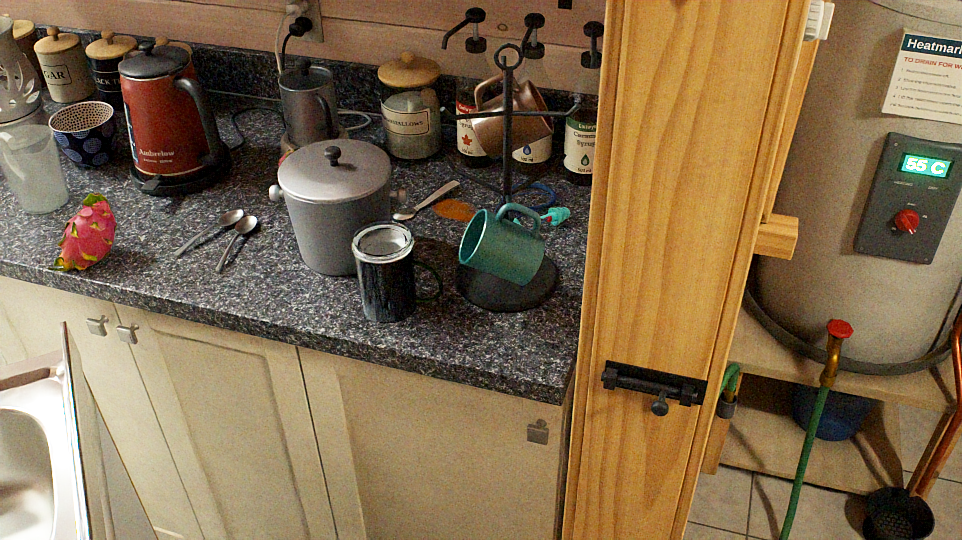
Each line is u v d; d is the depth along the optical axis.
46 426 1.167
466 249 1.194
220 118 1.685
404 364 1.180
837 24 1.503
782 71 0.650
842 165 1.589
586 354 0.900
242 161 1.556
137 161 1.458
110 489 1.455
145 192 1.474
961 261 1.642
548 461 1.244
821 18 0.741
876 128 1.503
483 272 1.271
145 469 1.664
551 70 1.535
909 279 1.650
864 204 1.592
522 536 1.384
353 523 1.525
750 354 1.844
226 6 1.672
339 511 1.514
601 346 0.879
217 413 1.454
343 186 1.206
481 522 1.408
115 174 1.528
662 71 0.676
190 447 1.540
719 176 0.717
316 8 1.598
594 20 1.452
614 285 0.825
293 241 1.364
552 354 1.159
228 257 1.333
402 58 1.469
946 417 1.786
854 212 1.614
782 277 1.839
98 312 1.369
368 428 1.343
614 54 0.685
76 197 1.471
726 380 1.725
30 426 1.198
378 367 1.232
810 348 1.805
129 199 1.464
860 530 1.971
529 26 1.330
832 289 1.733
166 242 1.366
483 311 1.229
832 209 1.647
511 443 1.256
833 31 1.519
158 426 1.531
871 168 1.547
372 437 1.355
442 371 1.164
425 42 1.579
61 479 1.096
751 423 2.159
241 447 1.498
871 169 1.548
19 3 1.821
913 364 1.761
